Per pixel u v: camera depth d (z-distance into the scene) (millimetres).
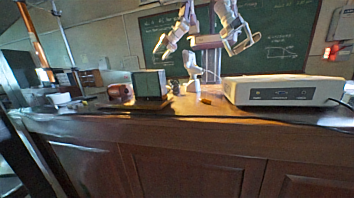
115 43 2284
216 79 1243
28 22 438
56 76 2643
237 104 337
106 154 460
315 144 241
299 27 1544
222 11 520
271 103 310
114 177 503
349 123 222
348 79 1618
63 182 649
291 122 237
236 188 361
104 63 2402
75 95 2721
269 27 1622
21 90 2706
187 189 414
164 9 1879
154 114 333
